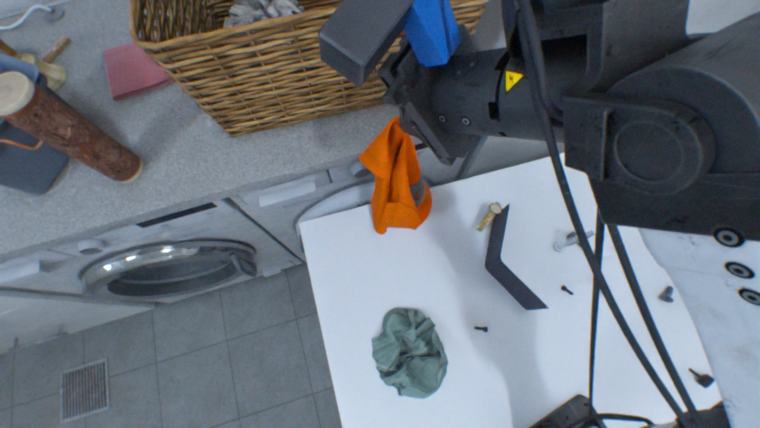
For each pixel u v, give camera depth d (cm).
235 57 43.5
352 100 59.8
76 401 126.9
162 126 62.7
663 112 10.5
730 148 9.9
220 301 139.2
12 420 124.8
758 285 11.2
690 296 14.2
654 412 53.3
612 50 12.8
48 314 97.1
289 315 137.0
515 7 13.9
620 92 12.3
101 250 68.2
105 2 74.2
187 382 129.0
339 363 56.5
